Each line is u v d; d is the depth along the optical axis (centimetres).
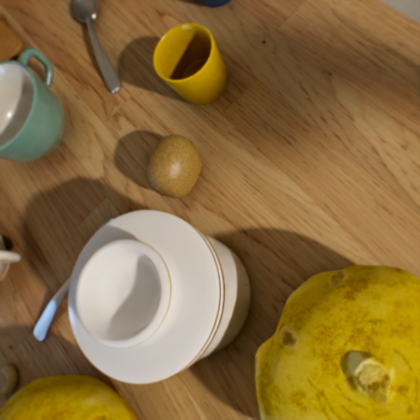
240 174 31.5
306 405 19.1
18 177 39.5
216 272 21.5
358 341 18.8
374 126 28.8
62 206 36.9
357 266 22.1
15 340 35.3
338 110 30.0
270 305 28.5
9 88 37.4
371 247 27.0
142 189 34.3
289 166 30.3
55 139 35.7
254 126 32.0
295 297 22.2
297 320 20.8
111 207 35.0
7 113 38.7
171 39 31.6
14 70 35.3
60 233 36.2
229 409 27.8
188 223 22.8
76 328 23.5
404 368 17.9
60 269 35.3
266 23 33.8
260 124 31.9
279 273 28.8
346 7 31.6
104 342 20.5
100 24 40.4
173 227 22.8
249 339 28.4
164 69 32.1
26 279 36.4
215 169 32.4
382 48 29.9
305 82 31.4
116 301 22.9
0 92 37.3
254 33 34.0
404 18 29.8
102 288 22.9
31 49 35.2
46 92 34.0
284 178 30.2
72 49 41.0
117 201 34.9
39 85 33.2
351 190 28.3
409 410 17.5
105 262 22.5
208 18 36.0
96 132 37.5
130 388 30.6
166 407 29.4
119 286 23.1
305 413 19.1
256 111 32.3
